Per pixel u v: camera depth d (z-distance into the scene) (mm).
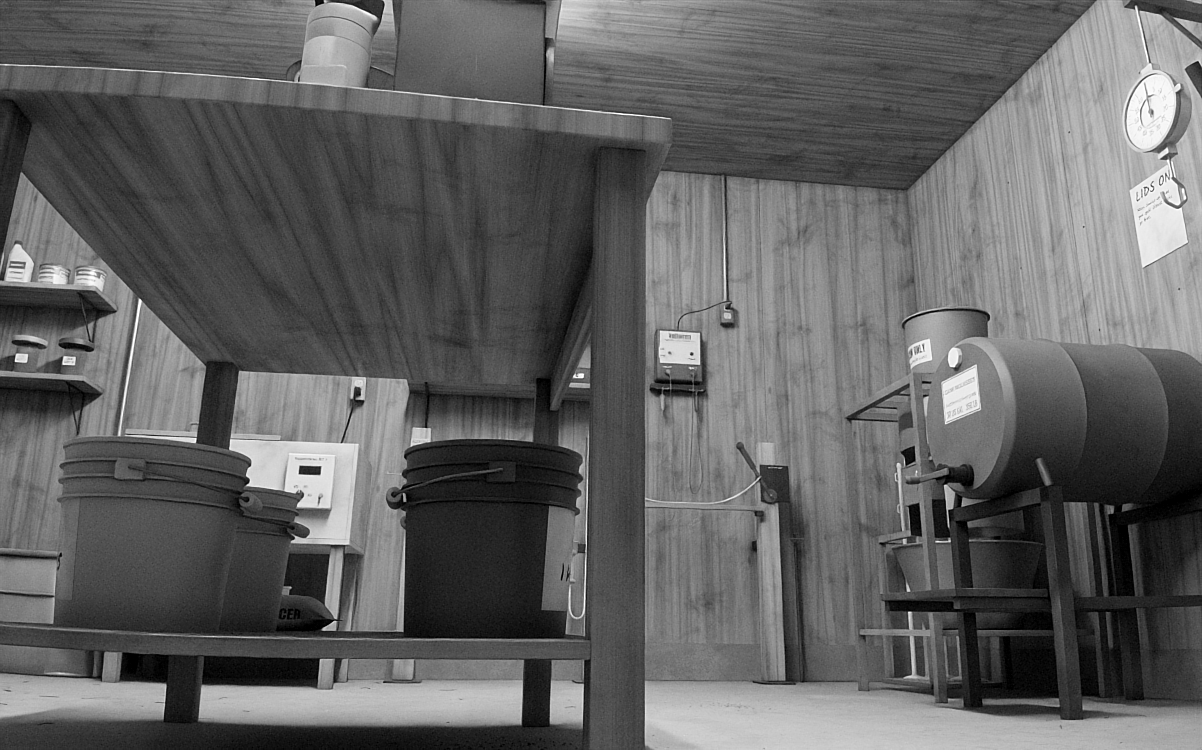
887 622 3975
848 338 4444
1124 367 2552
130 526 1131
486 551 1112
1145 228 2962
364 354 2069
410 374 2231
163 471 1158
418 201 1317
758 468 3986
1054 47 3508
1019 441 2438
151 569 1131
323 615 1818
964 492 2631
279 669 3657
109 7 3338
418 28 1247
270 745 1633
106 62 3683
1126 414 2481
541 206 1326
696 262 4429
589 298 1497
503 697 2856
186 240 1463
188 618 1156
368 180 1257
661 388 4156
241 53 3644
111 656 3007
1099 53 3229
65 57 3636
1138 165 3009
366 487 3617
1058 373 2496
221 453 1215
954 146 4260
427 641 968
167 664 3595
